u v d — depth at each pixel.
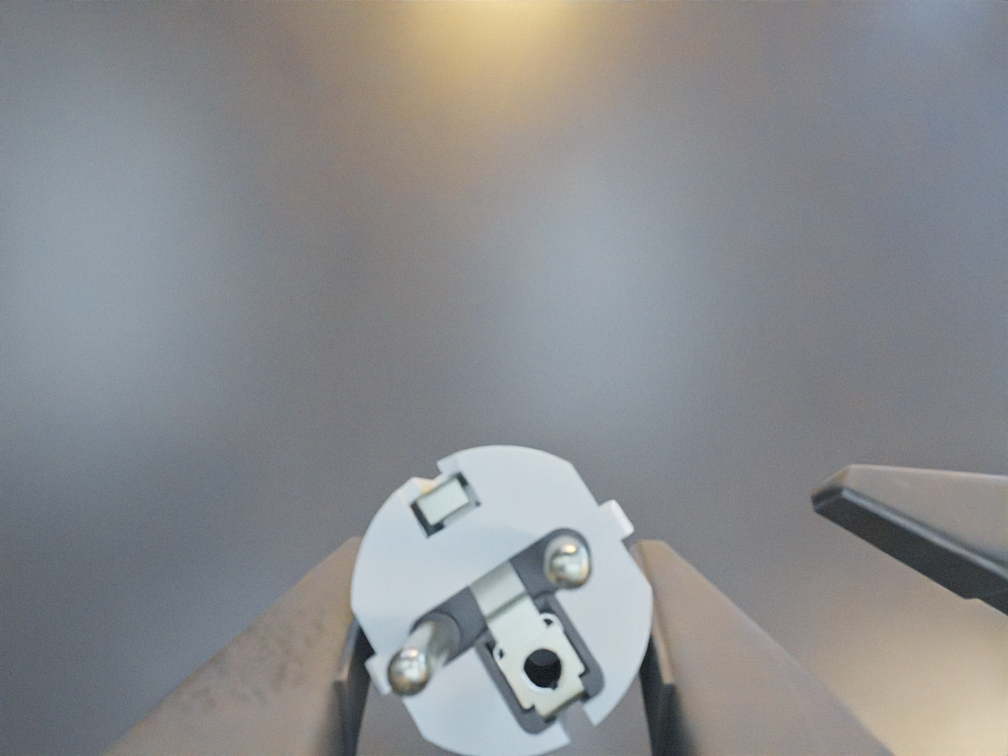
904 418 0.299
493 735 0.086
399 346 0.271
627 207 0.313
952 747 0.254
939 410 0.304
